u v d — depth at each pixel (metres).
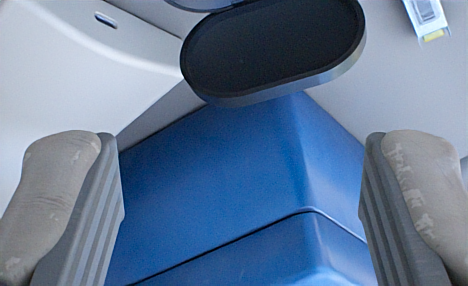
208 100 0.223
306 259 0.244
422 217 0.084
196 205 0.284
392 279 0.085
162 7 0.255
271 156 0.272
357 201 0.300
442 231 0.081
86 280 0.085
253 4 0.235
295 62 0.225
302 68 0.222
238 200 0.272
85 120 0.264
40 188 0.090
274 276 0.249
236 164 0.280
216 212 0.276
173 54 0.258
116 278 0.293
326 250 0.247
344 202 0.285
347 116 0.331
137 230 0.297
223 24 0.239
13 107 0.249
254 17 0.237
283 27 0.233
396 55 0.298
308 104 0.301
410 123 0.344
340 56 0.219
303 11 0.234
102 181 0.096
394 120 0.340
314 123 0.297
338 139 0.316
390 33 0.286
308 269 0.242
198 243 0.275
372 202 0.099
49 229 0.082
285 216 0.258
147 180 0.306
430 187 0.089
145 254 0.289
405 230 0.083
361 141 0.351
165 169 0.302
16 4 0.215
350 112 0.329
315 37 0.228
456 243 0.079
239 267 0.259
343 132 0.328
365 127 0.341
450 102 0.334
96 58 0.233
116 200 0.103
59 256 0.079
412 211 0.086
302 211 0.256
